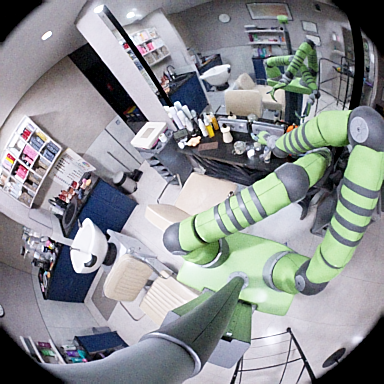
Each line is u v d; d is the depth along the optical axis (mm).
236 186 1278
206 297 422
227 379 470
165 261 1708
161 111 1357
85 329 1089
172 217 1034
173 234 454
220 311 124
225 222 358
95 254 1011
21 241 1136
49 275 1201
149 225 2086
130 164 2703
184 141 1309
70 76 1243
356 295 423
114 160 2402
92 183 1662
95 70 2947
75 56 1129
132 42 637
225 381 448
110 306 1563
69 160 1701
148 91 1151
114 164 2425
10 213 744
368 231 710
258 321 927
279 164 833
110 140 2221
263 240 532
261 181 338
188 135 1286
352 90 251
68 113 1491
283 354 494
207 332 75
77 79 1358
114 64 929
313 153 341
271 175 323
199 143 1216
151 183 2509
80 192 1656
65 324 887
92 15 360
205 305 136
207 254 495
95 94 1709
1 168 699
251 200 328
